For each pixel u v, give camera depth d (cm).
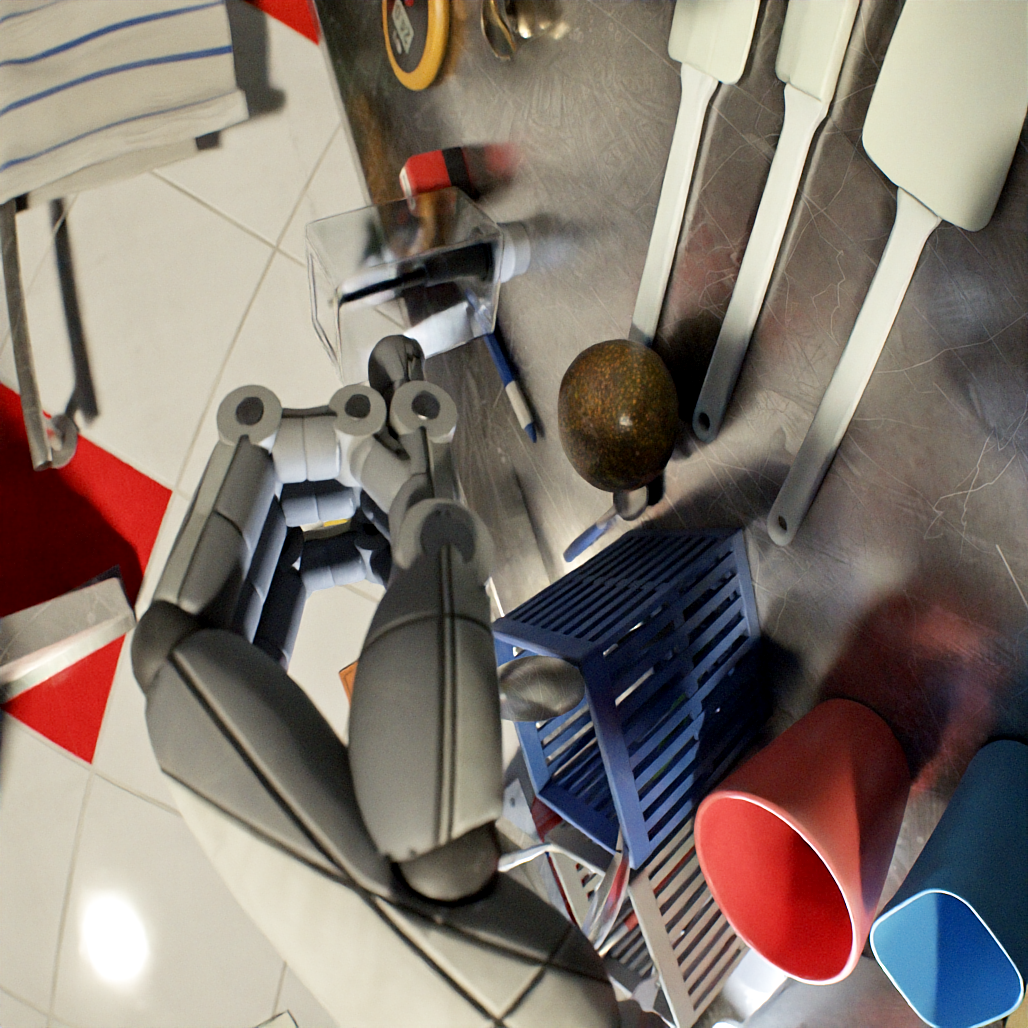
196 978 36.6
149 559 39.6
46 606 29.0
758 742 34.4
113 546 38.2
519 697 22.8
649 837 28.2
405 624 9.9
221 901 38.8
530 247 41.2
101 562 37.6
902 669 24.5
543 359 44.3
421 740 8.6
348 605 47.2
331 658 46.0
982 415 18.2
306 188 48.9
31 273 35.8
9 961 28.5
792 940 25.5
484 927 8.0
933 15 13.7
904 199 17.8
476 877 8.5
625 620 27.6
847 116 19.3
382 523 14.8
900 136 16.6
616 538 43.1
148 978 34.6
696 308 30.1
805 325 24.6
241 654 9.4
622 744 26.9
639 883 28.8
